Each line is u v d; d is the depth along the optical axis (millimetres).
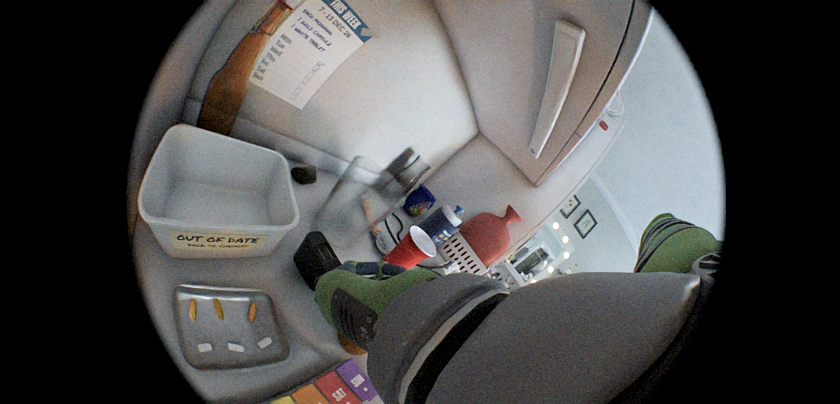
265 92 178
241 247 109
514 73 252
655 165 473
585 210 1453
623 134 710
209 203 103
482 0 130
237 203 151
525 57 191
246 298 99
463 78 440
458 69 400
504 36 181
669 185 357
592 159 531
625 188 983
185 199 63
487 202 719
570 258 1459
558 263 1488
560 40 99
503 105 396
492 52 245
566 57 114
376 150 502
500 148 693
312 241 184
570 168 579
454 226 561
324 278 98
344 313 70
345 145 415
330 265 183
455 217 563
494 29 181
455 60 368
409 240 331
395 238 491
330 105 300
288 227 144
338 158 424
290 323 128
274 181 197
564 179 588
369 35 214
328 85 260
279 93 201
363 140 440
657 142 371
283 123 254
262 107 194
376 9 171
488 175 732
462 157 792
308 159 358
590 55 87
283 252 188
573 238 1481
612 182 1167
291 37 133
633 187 851
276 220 180
